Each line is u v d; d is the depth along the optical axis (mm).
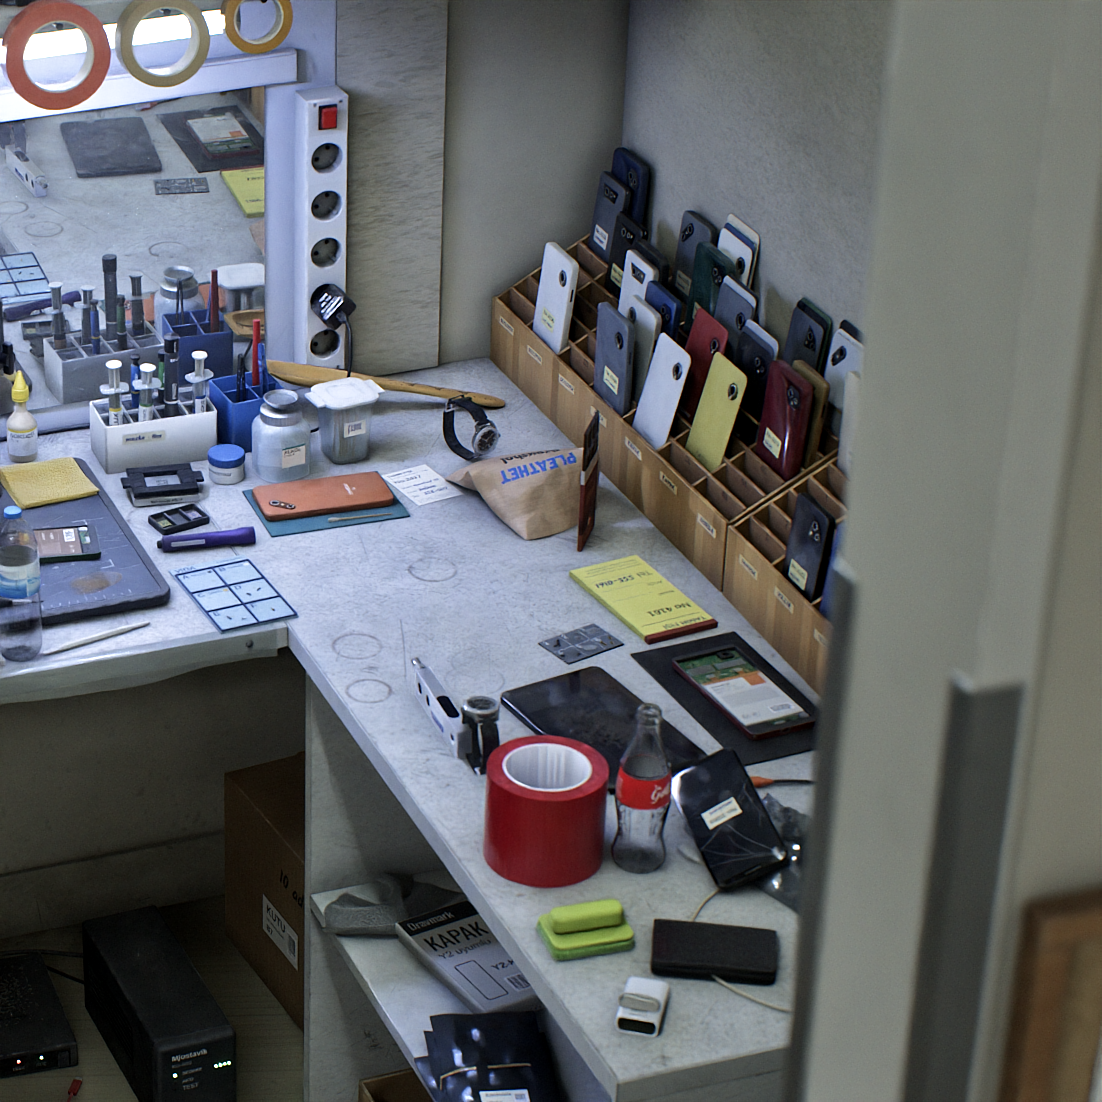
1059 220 1108
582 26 3881
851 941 1333
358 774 3595
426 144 3884
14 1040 4017
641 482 3678
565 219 4003
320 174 3817
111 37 3473
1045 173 1097
